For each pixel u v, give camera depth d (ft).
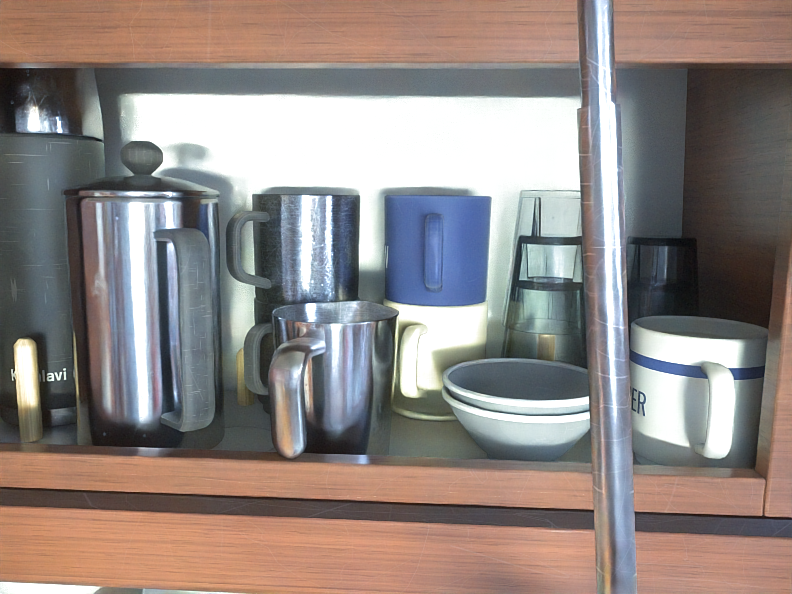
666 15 1.056
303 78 1.891
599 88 0.456
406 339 1.525
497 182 1.916
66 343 1.568
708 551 1.181
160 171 1.885
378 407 1.335
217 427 1.466
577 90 1.911
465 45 1.081
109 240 1.283
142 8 1.104
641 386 1.357
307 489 1.210
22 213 1.499
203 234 1.239
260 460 1.213
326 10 1.087
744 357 1.253
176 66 1.148
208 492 1.222
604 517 0.501
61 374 1.569
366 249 1.906
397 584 1.226
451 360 1.613
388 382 1.352
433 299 1.590
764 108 1.457
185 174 1.887
